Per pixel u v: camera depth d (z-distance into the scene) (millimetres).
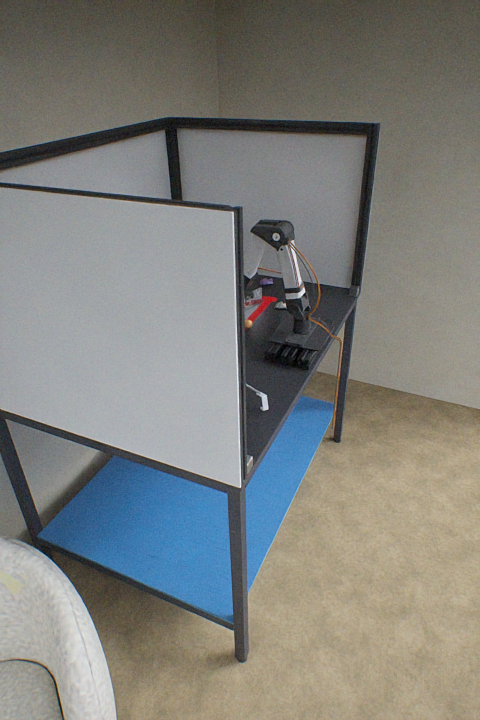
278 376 1692
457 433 2769
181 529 1968
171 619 1896
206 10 2449
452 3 2101
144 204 964
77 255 1105
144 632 1856
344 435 2775
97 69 1898
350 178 2059
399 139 2439
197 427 1218
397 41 2250
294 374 1700
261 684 1695
